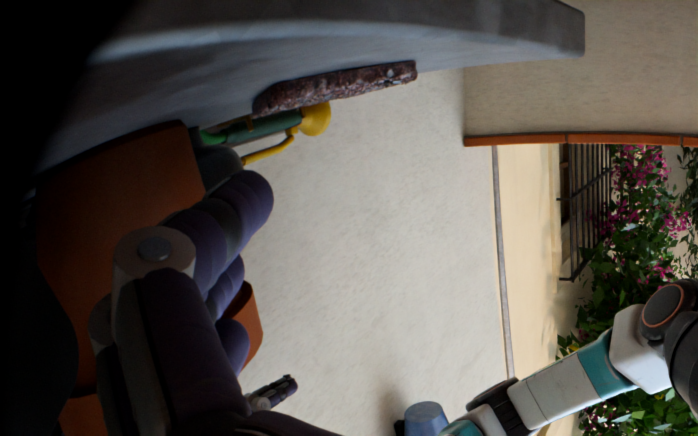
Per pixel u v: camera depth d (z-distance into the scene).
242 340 0.122
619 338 0.719
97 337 0.060
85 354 0.145
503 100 1.363
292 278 0.855
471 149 1.482
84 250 0.133
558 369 0.782
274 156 0.742
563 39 0.234
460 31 0.139
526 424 0.851
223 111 0.217
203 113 0.186
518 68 1.309
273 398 0.447
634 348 0.692
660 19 1.179
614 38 1.227
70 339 0.089
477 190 1.571
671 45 1.212
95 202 0.131
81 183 0.124
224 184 0.076
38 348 0.077
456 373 1.595
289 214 0.815
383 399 1.214
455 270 1.509
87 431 0.152
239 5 0.060
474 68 1.324
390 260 1.172
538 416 0.824
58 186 0.118
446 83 1.259
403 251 1.222
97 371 0.059
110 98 0.062
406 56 0.169
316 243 0.906
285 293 0.842
